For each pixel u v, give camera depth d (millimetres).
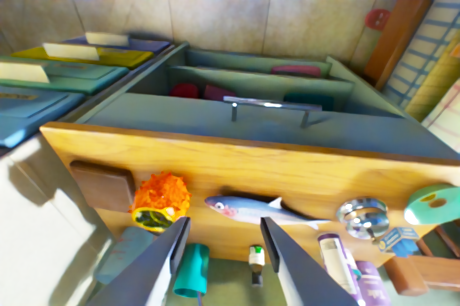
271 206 329
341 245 380
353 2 736
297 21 785
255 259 429
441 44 472
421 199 311
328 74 827
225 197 313
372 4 737
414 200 296
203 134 314
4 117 308
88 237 420
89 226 422
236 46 857
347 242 425
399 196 318
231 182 322
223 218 394
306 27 796
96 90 424
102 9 801
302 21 784
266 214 330
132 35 856
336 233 397
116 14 809
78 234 393
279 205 331
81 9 806
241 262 542
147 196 254
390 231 383
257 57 800
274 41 836
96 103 407
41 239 316
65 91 410
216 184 328
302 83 632
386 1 728
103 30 850
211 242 466
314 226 387
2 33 885
